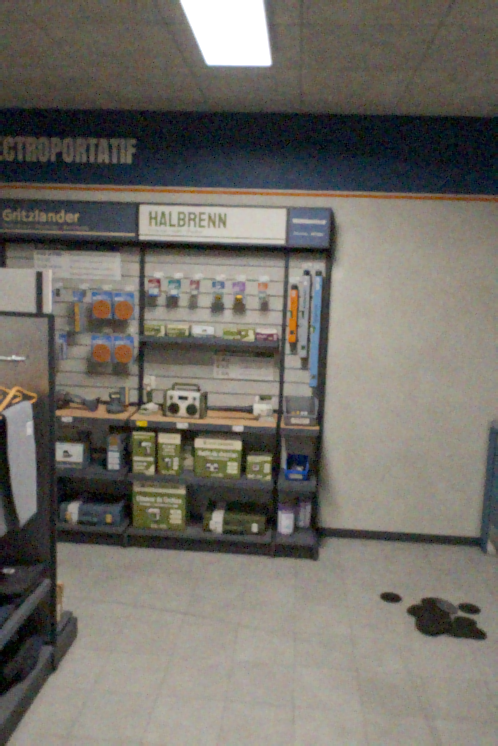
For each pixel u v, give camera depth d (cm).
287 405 447.9
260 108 418.8
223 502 457.6
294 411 448.2
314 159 431.0
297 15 270.3
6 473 254.1
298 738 259.3
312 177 432.7
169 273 445.4
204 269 443.2
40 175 446.6
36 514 288.5
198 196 440.3
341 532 465.1
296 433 412.6
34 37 306.8
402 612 362.2
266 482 420.3
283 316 440.6
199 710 273.9
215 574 400.4
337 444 456.6
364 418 452.6
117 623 340.0
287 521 429.9
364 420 452.8
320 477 460.9
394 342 443.6
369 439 454.4
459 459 451.4
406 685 296.2
